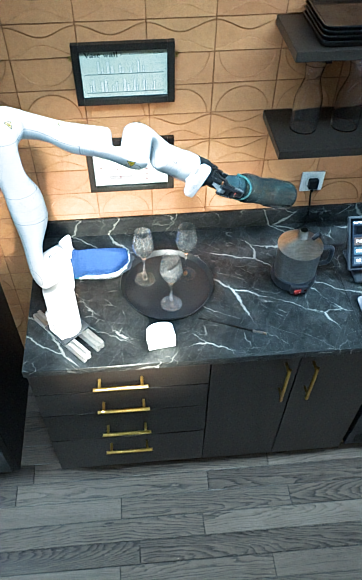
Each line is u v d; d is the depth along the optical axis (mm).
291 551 2146
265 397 1947
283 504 2269
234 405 1974
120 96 1652
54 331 1706
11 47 1526
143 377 1779
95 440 2096
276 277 1863
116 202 1980
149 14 1489
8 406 2246
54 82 1615
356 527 2205
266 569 2103
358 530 2197
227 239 2055
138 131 1211
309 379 1876
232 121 1764
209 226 2086
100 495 2300
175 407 1951
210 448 2237
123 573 2098
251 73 1644
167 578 2085
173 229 2083
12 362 2362
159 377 1787
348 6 1439
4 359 2232
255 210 2046
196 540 2176
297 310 1821
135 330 1770
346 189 2022
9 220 2003
